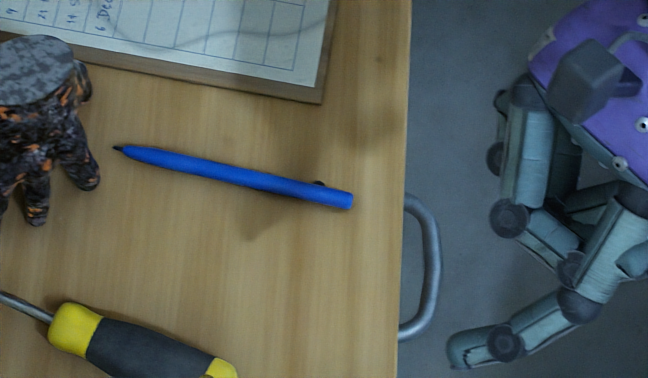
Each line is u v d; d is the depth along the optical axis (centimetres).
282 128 94.9
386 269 91.7
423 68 199.9
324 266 91.4
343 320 90.1
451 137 196.2
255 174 92.3
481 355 66.7
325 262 91.5
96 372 87.4
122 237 90.9
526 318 65.3
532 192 64.9
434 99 198.2
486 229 191.3
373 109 96.1
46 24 95.8
